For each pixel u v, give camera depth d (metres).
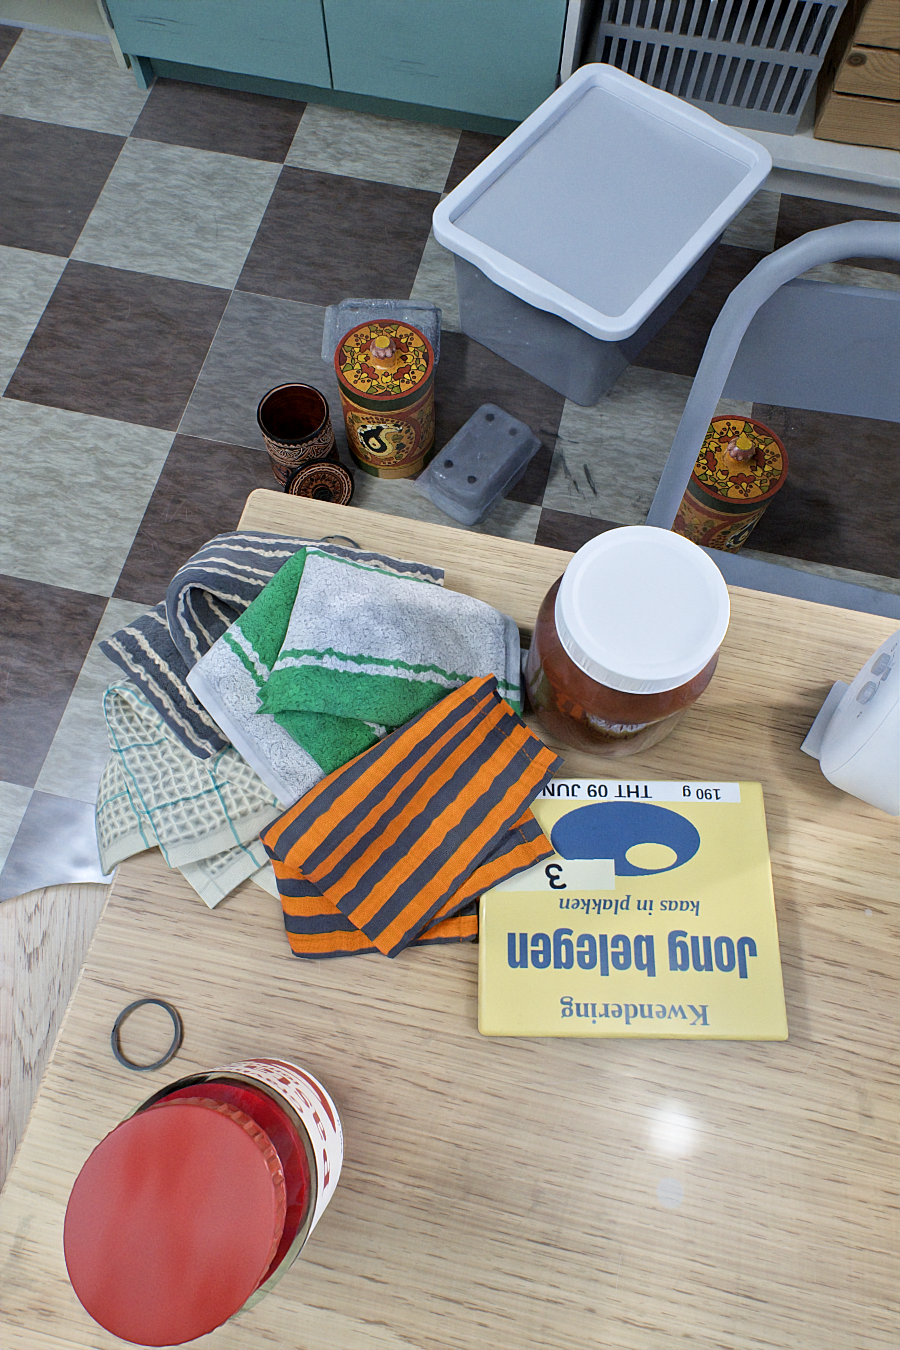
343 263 1.554
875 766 0.396
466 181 1.312
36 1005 0.715
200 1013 0.422
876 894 0.443
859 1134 0.406
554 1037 0.419
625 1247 0.390
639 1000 0.404
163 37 1.567
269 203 1.600
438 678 0.441
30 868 1.191
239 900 0.440
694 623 0.374
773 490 1.175
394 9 1.432
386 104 1.655
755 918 0.417
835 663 0.486
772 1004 0.404
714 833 0.431
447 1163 0.401
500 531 1.374
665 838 0.430
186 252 1.560
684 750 0.468
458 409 1.451
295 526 0.512
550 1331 0.379
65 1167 0.399
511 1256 0.388
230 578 0.439
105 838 0.452
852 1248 0.391
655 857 0.427
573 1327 0.380
